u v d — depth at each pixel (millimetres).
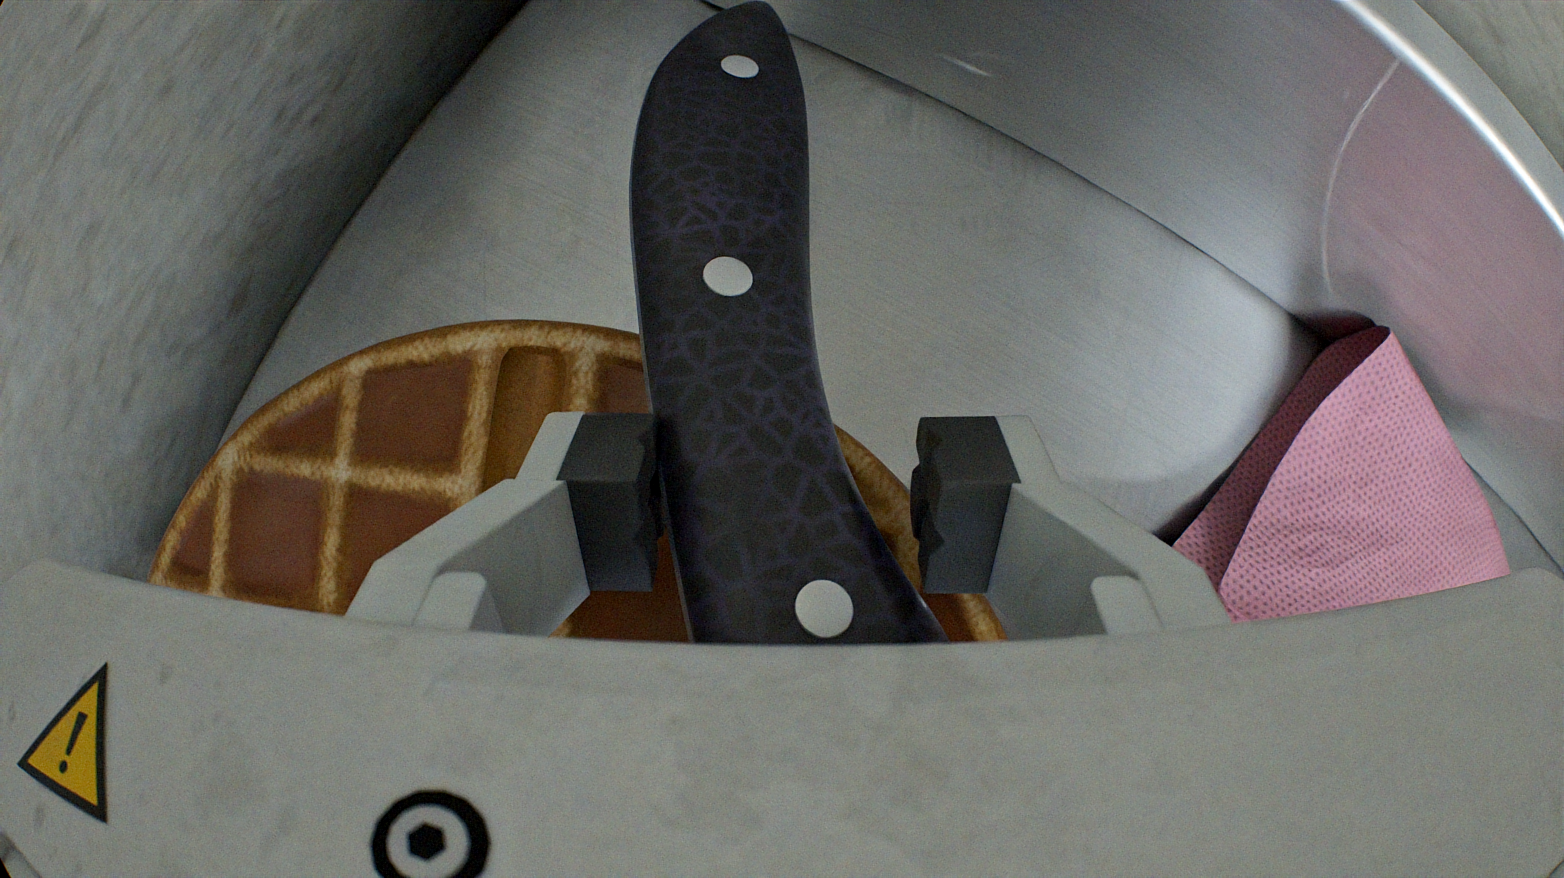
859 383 158
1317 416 148
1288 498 143
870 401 157
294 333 154
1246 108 120
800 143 128
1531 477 141
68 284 94
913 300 162
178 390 142
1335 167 117
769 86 132
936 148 171
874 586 91
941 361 160
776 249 112
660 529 102
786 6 164
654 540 96
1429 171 100
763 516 92
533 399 119
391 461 111
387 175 163
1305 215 134
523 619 83
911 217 166
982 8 136
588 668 51
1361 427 145
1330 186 122
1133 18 118
